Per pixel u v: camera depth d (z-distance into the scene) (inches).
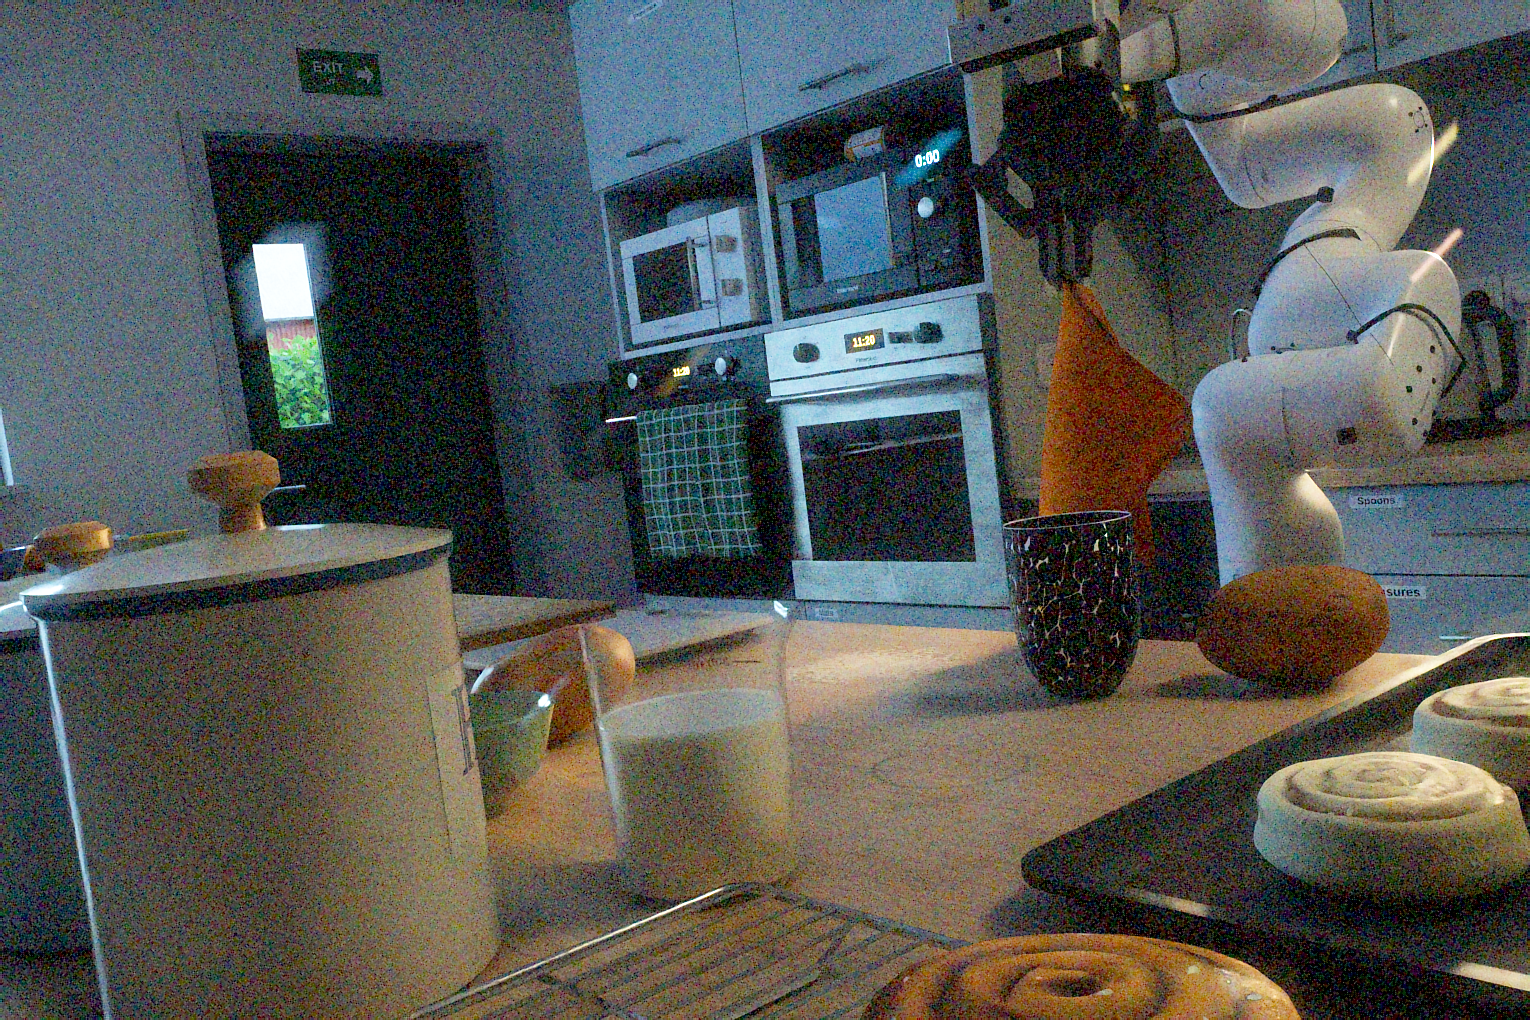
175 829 16.29
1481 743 19.61
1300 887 17.58
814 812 24.10
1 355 138.27
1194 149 108.14
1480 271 94.70
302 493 165.56
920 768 26.08
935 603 105.29
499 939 19.29
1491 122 92.73
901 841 21.97
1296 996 15.11
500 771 25.48
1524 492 73.68
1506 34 79.80
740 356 118.29
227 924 16.38
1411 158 45.25
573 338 182.43
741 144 117.73
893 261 103.38
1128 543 29.51
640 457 127.46
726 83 115.83
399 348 173.90
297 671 16.43
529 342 178.05
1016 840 21.35
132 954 16.74
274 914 16.44
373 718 17.01
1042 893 19.03
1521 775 19.29
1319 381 39.77
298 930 16.53
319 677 16.56
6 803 21.24
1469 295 94.16
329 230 168.06
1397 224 45.60
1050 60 32.71
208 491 17.98
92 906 17.21
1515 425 91.71
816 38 107.11
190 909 16.38
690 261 121.55
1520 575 75.07
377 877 17.00
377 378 171.93
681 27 119.13
